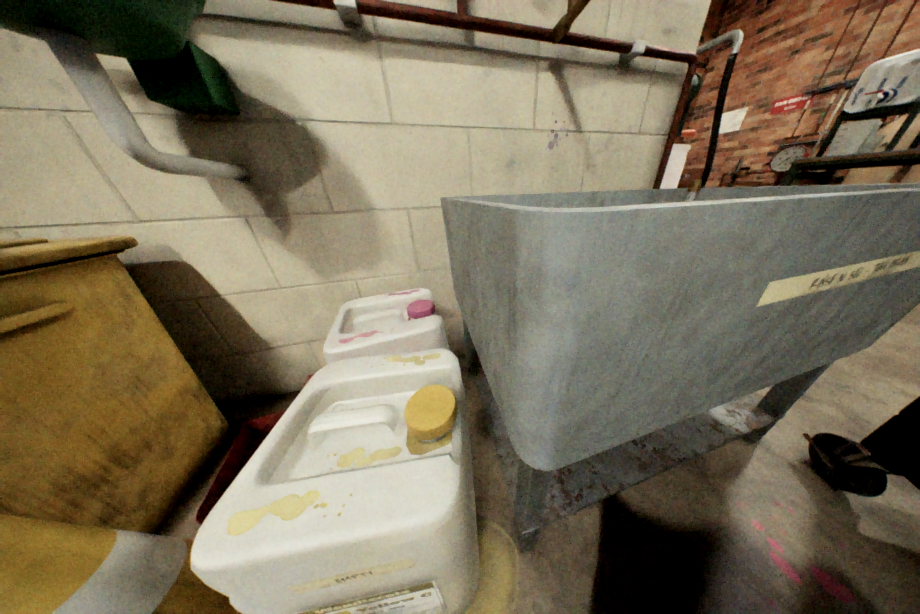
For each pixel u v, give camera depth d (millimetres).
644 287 142
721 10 3458
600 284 129
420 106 546
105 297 422
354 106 512
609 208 109
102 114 288
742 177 3553
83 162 437
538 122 636
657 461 455
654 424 271
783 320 234
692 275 151
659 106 716
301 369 756
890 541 417
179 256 539
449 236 521
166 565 271
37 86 387
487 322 278
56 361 360
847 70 2517
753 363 270
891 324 378
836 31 2622
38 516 330
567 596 372
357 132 533
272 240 577
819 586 373
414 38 493
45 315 339
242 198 526
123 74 406
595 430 228
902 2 2264
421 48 503
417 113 550
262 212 547
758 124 3309
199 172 396
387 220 634
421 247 694
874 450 424
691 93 973
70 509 358
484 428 641
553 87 609
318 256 623
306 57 460
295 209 563
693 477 518
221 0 402
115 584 234
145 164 328
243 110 467
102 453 398
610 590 376
